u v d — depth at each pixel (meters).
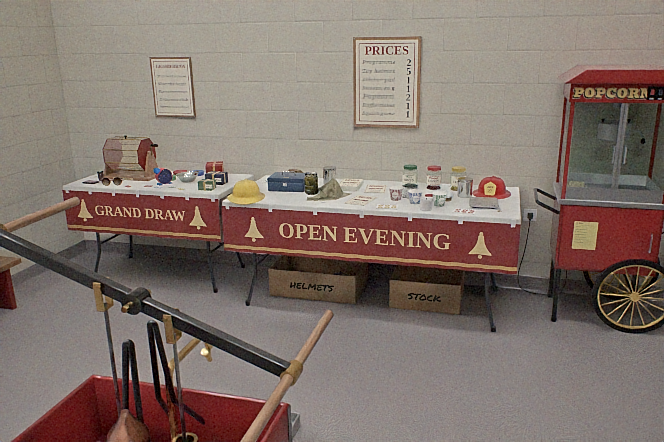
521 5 3.787
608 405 2.969
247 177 4.513
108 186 4.308
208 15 4.335
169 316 1.882
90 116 4.836
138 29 4.508
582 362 3.356
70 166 4.973
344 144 4.353
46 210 2.221
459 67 3.991
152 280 4.576
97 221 4.353
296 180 4.042
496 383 3.169
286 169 4.528
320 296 4.173
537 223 4.158
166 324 1.894
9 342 3.677
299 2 4.139
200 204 4.096
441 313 3.965
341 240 3.736
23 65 4.420
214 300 4.214
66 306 4.157
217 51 4.397
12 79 4.330
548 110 3.926
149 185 4.308
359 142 4.320
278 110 4.410
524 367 3.315
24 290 4.431
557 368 3.300
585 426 2.815
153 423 2.360
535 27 3.802
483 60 3.940
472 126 4.081
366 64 4.128
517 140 4.032
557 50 3.810
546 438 2.737
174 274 4.684
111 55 4.629
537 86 3.901
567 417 2.882
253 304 4.142
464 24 3.906
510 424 2.838
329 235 3.745
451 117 4.100
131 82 4.652
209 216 4.103
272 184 4.084
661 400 3.002
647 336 3.627
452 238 3.547
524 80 3.910
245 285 4.457
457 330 3.737
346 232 3.709
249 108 4.462
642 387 3.113
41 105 4.618
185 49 4.457
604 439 2.724
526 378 3.210
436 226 3.553
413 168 4.058
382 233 3.651
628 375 3.223
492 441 2.722
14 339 3.713
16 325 3.894
